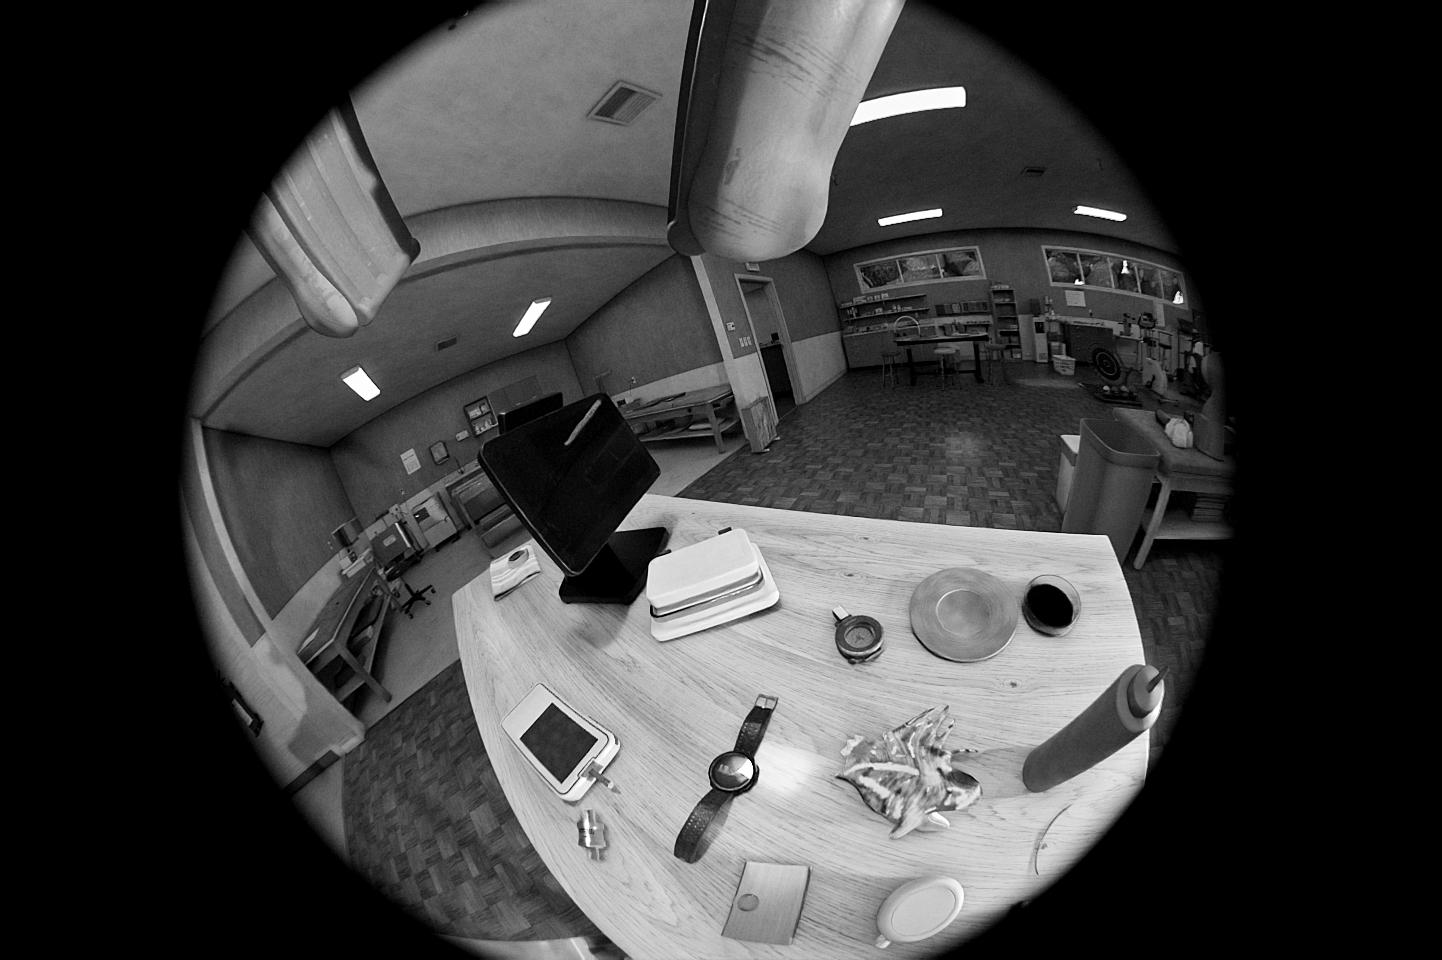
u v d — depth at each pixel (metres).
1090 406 1.516
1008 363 3.888
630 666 0.394
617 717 0.312
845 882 0.072
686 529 0.728
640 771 0.235
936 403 3.060
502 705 0.338
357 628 1.354
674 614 0.416
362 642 1.209
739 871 0.110
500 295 2.427
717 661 0.369
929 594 0.333
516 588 0.678
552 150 1.010
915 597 0.337
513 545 2.999
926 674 0.241
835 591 0.416
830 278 5.992
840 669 0.299
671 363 4.379
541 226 1.578
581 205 1.768
